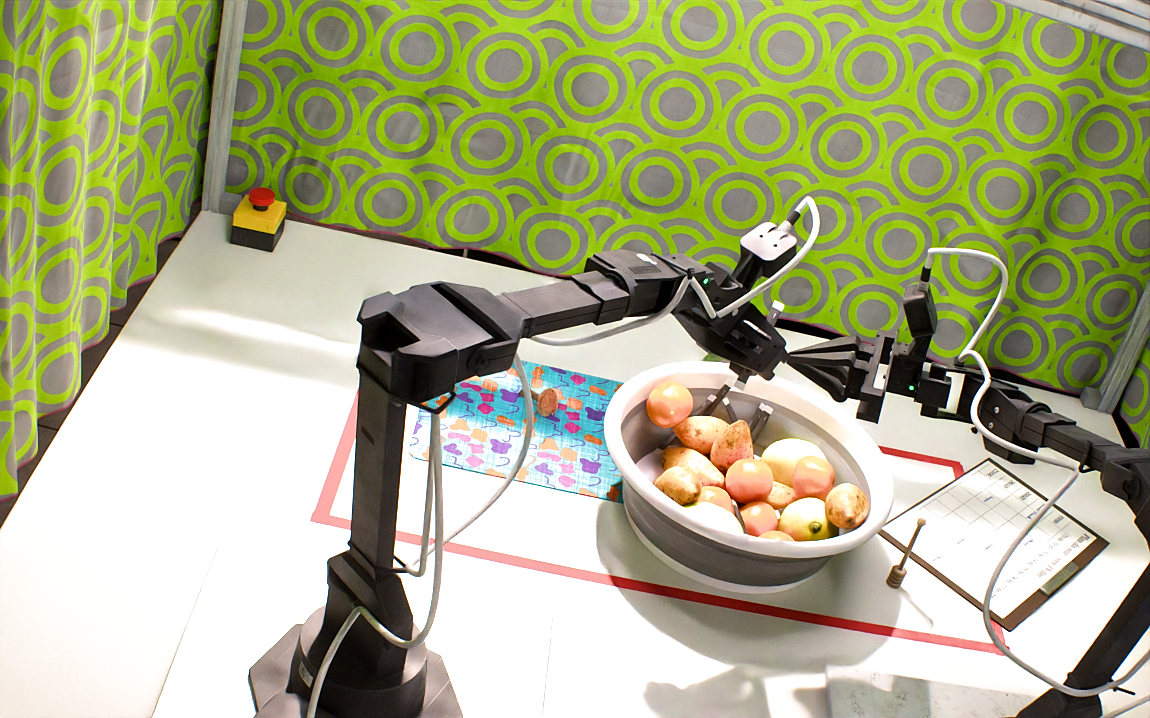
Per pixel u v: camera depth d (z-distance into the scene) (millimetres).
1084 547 1818
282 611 1379
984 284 2095
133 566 1390
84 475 1490
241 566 1420
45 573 1344
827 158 2022
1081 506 1912
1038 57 1900
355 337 1861
